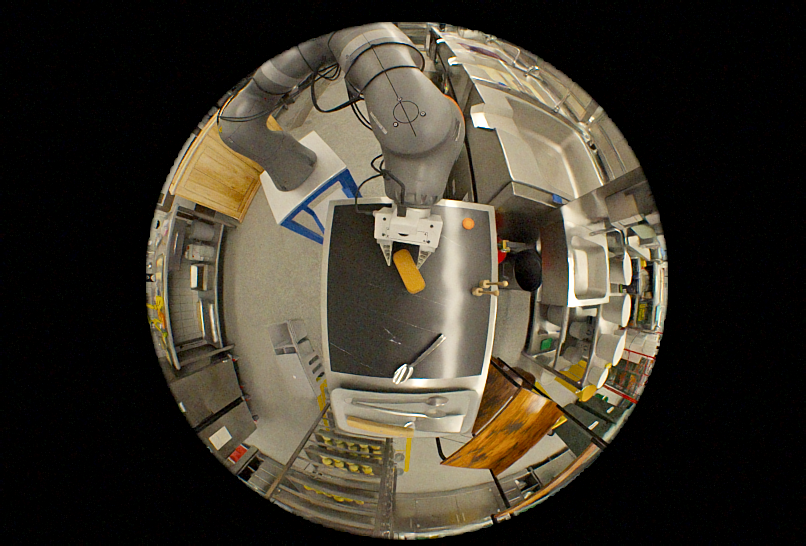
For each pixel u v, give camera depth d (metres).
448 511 0.729
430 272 0.404
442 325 0.402
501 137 0.372
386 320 0.402
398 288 0.403
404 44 0.068
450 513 0.682
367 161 1.281
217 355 0.968
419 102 0.108
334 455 0.567
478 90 0.378
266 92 0.126
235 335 1.249
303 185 0.536
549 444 1.223
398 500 1.010
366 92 0.112
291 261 1.265
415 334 0.401
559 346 0.825
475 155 0.580
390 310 0.402
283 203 0.535
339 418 0.381
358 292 0.403
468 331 0.401
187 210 0.535
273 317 1.256
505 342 1.257
